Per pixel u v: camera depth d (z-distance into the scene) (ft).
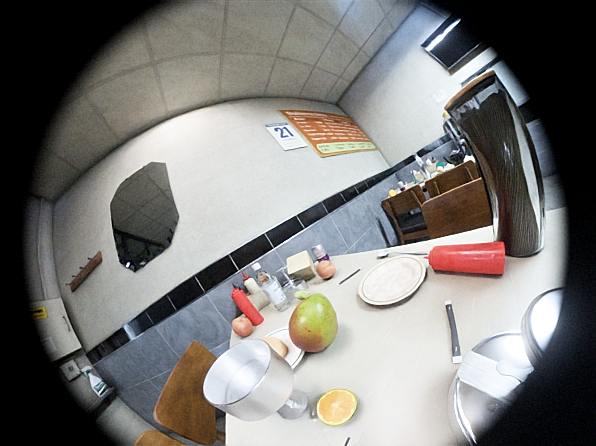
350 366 0.486
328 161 3.853
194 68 1.131
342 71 3.027
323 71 2.964
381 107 3.966
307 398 0.370
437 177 1.765
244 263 2.456
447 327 0.280
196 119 2.494
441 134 2.506
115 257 1.261
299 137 3.609
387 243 4.153
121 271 1.301
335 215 3.440
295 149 3.477
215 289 2.157
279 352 0.776
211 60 1.165
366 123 5.289
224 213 2.501
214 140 2.641
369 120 5.024
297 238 2.936
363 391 0.300
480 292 0.222
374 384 0.306
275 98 3.869
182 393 0.451
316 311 0.656
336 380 0.436
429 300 0.501
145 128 1.692
